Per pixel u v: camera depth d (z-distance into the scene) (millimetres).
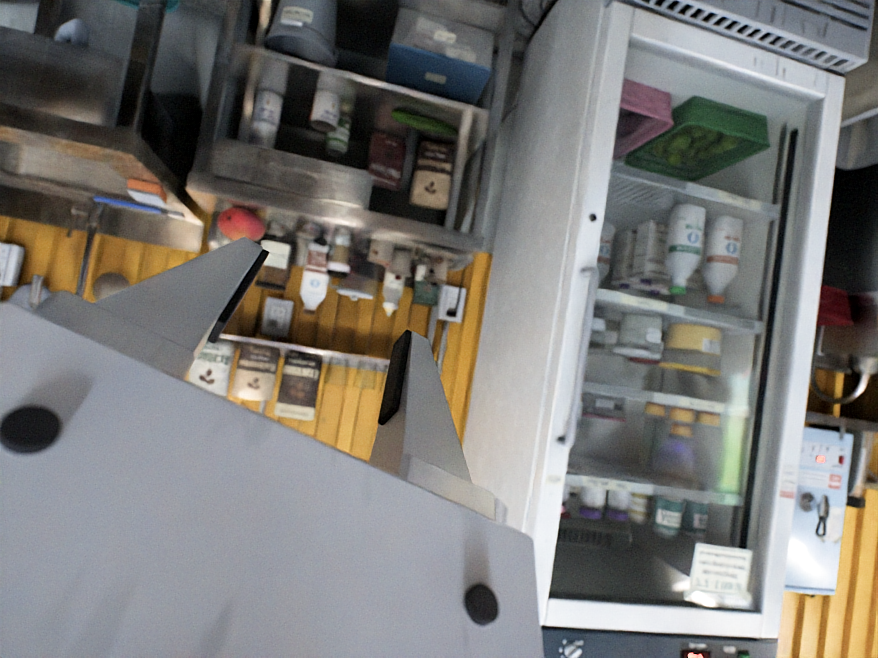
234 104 1716
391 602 75
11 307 71
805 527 1832
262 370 1557
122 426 69
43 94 1090
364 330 1789
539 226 1333
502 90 1432
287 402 1595
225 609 63
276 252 1580
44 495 60
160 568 62
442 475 115
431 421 131
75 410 67
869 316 1555
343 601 72
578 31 1302
